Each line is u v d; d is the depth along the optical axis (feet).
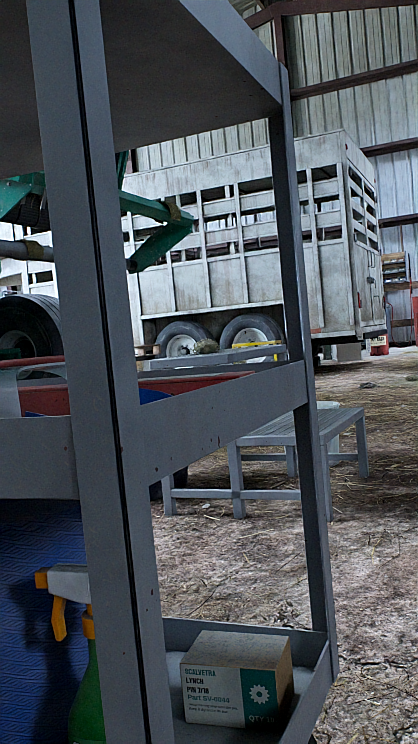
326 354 33.911
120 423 1.198
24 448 1.283
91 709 1.922
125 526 1.195
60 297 1.206
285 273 2.566
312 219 22.839
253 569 5.001
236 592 4.589
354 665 3.462
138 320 25.940
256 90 2.236
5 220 13.101
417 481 7.185
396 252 41.121
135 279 25.823
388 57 40.245
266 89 2.248
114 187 1.233
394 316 41.517
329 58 41.642
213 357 6.365
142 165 47.544
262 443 6.229
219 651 2.403
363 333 22.966
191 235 24.782
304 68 42.355
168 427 1.397
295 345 2.577
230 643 2.456
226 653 2.383
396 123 40.412
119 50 1.832
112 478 1.197
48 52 1.168
